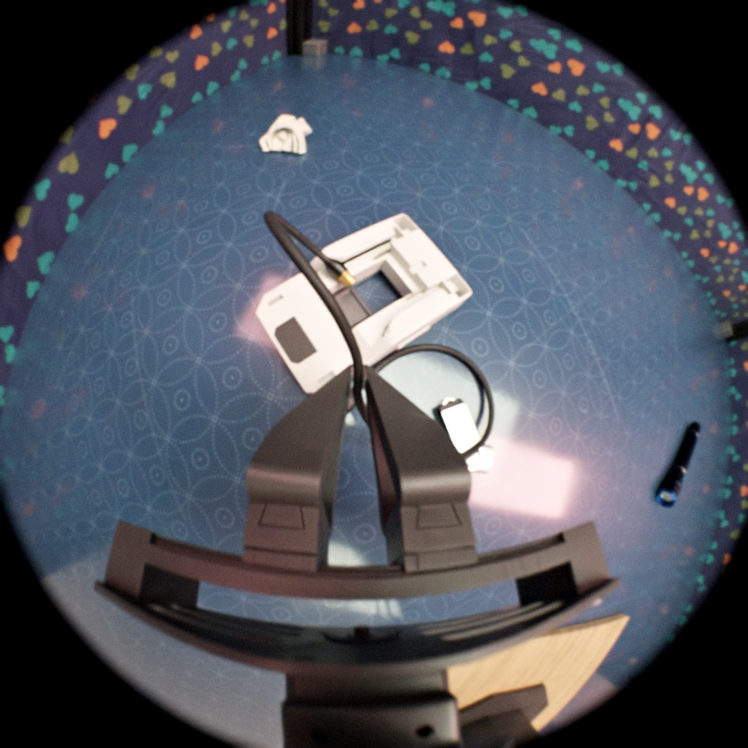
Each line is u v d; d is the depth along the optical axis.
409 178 0.226
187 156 0.200
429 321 0.168
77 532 0.119
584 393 0.212
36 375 0.133
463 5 0.131
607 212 0.288
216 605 0.137
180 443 0.158
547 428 0.200
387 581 0.052
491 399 0.187
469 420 0.179
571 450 0.200
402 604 0.159
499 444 0.191
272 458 0.065
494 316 0.209
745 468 0.219
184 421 0.162
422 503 0.065
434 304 0.169
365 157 0.224
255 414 0.171
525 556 0.056
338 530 0.165
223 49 0.164
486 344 0.203
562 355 0.214
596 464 0.203
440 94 0.284
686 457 0.207
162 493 0.149
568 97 0.231
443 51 0.246
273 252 0.192
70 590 0.094
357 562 0.162
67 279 0.155
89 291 0.160
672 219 0.299
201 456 0.160
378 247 0.184
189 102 0.207
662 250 0.320
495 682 0.133
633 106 0.160
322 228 0.201
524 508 0.185
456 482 0.065
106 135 0.126
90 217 0.170
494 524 0.180
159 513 0.145
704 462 0.251
